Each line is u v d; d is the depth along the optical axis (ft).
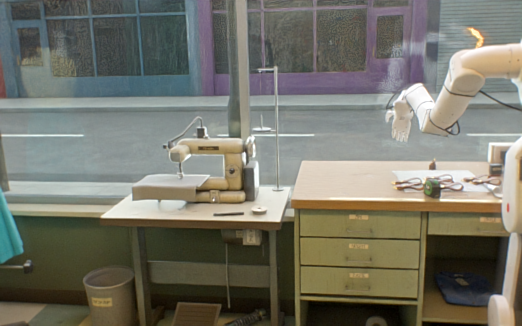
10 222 8.302
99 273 9.314
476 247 8.455
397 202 6.355
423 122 5.957
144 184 7.629
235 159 7.874
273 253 7.979
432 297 7.287
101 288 8.573
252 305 9.468
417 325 6.814
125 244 9.547
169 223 7.327
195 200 7.503
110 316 8.769
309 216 6.636
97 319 8.831
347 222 6.583
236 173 7.919
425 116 5.922
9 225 8.276
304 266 6.815
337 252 6.700
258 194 8.362
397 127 7.485
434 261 8.454
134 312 9.180
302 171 7.906
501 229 6.325
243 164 8.005
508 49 4.971
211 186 7.964
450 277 7.814
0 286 10.165
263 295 9.396
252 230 7.292
